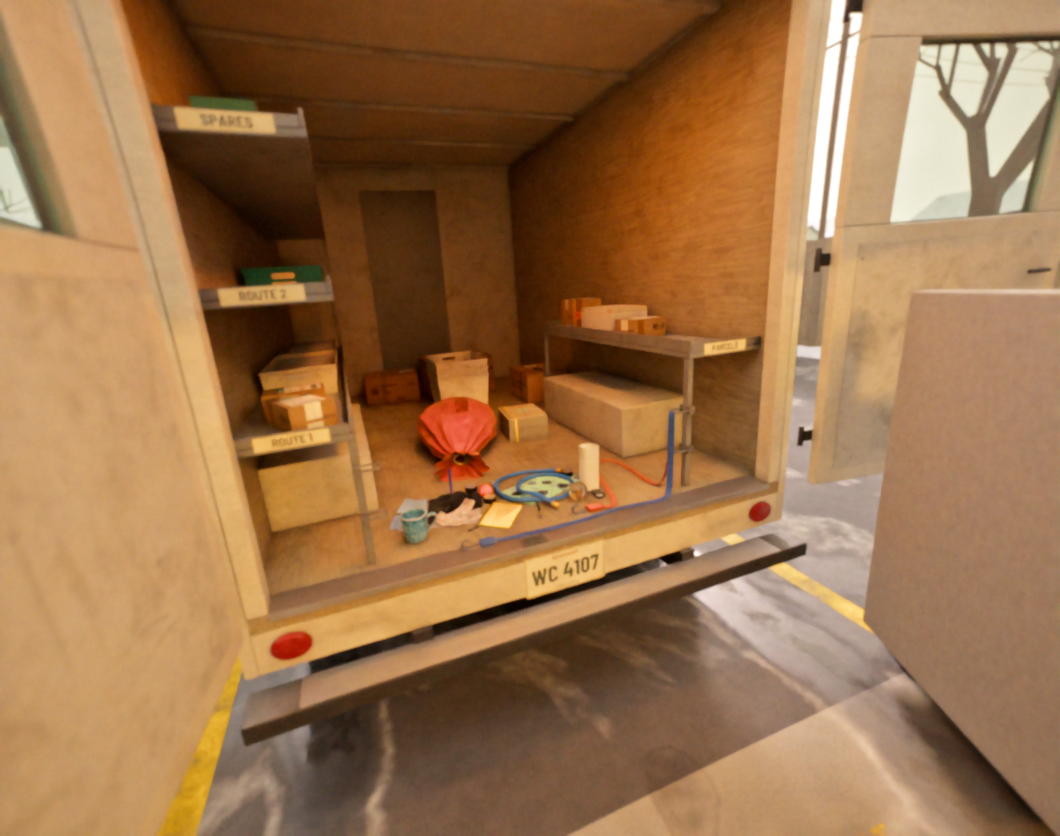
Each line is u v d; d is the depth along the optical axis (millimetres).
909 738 1444
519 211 3937
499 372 4412
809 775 1352
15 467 581
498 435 2713
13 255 628
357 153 3358
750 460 2002
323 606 1331
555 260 3450
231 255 1838
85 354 729
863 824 1237
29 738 561
